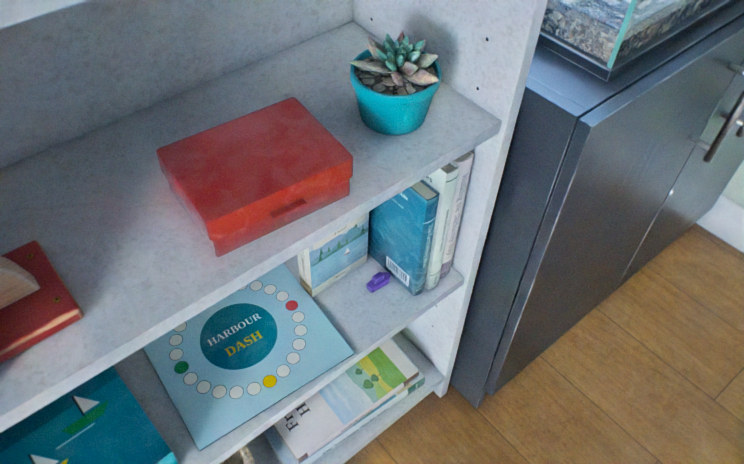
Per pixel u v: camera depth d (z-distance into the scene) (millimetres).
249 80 765
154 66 702
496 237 903
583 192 790
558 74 735
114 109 701
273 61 792
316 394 1087
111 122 709
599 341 1331
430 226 812
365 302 915
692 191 1217
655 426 1210
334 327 886
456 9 696
